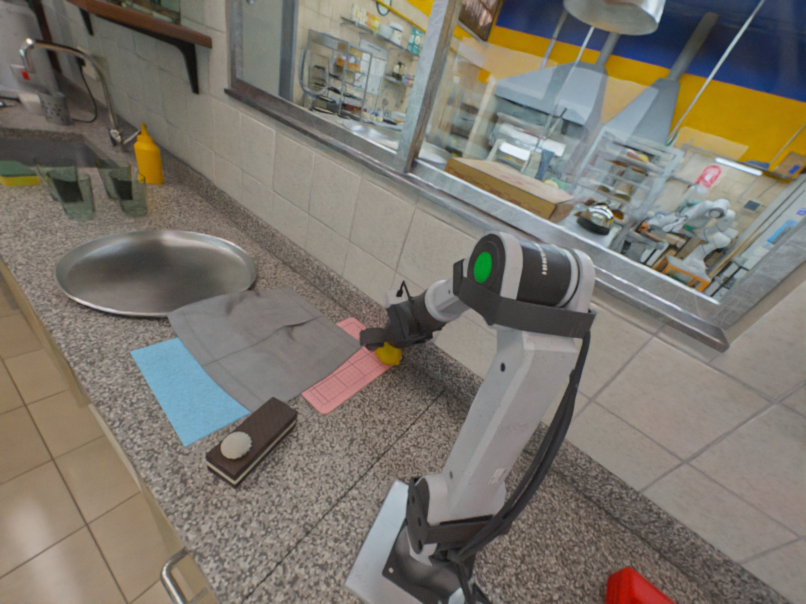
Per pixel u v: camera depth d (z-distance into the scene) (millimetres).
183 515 391
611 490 552
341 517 440
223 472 416
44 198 812
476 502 316
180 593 402
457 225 580
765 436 422
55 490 1041
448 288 373
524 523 510
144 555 983
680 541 511
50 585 881
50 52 1501
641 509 531
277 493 440
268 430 465
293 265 883
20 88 1256
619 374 503
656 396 482
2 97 1243
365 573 389
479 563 445
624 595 422
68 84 1439
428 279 658
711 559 492
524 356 232
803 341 373
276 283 818
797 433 402
